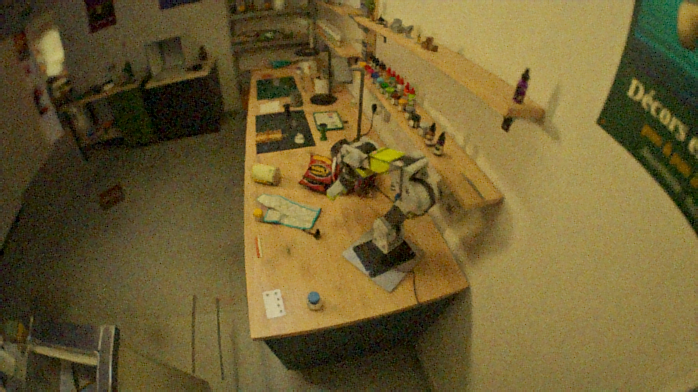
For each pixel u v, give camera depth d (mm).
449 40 728
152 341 1213
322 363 1141
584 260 391
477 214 757
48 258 1448
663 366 139
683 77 133
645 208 251
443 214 952
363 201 1084
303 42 2648
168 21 2282
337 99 1771
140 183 2219
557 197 462
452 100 791
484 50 597
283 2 2322
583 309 380
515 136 564
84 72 2216
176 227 1871
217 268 1648
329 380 1182
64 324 470
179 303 1430
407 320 915
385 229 763
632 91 245
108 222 1839
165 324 1311
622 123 281
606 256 336
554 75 411
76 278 1395
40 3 1292
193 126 2676
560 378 401
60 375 444
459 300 884
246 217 1003
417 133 834
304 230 956
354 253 891
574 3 298
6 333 315
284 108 1517
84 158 2429
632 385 195
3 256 1275
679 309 147
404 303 769
